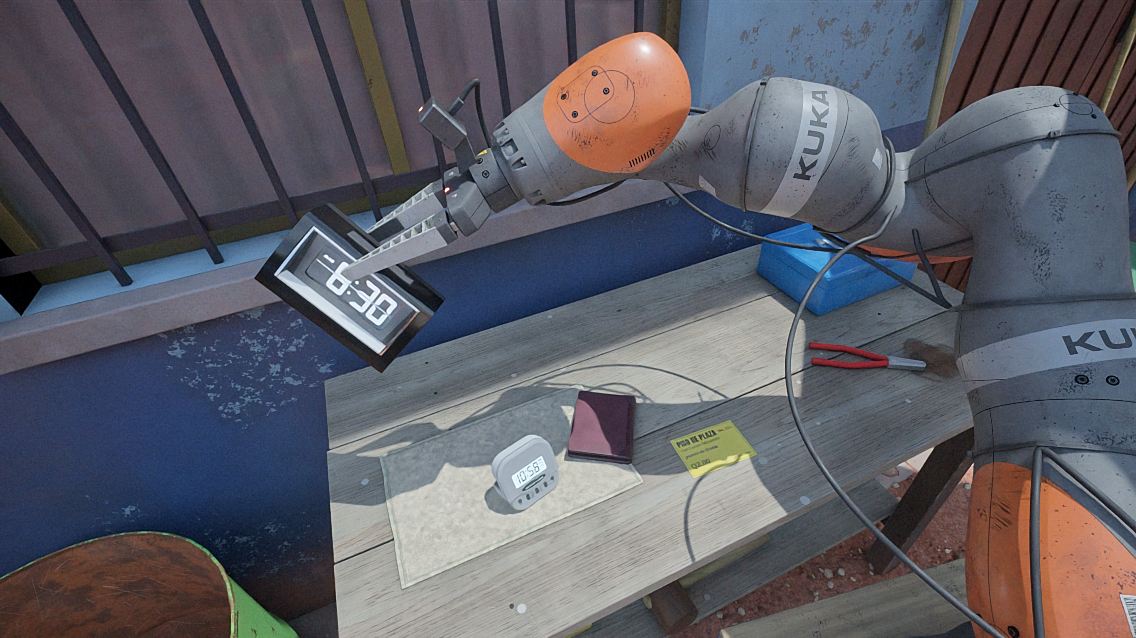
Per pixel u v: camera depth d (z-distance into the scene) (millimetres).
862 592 761
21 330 670
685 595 1036
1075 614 352
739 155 507
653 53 480
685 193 1045
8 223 697
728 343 922
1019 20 1264
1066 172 424
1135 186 2033
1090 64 1490
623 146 501
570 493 699
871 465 710
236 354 848
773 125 481
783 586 1312
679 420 794
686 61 943
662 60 481
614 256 1064
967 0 1065
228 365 854
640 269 1114
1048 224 428
